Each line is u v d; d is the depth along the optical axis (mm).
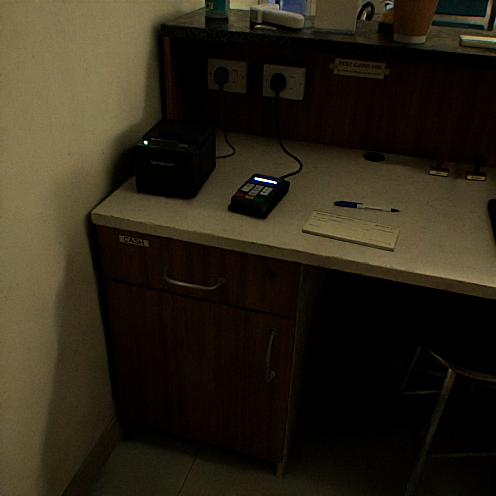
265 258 1150
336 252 1103
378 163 1487
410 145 1523
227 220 1197
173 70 1444
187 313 1292
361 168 1455
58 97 1061
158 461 1563
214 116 1646
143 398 1498
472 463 1593
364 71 1457
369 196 1318
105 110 1232
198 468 1548
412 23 1244
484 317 1361
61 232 1153
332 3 1330
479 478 1552
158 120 1501
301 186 1352
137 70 1339
